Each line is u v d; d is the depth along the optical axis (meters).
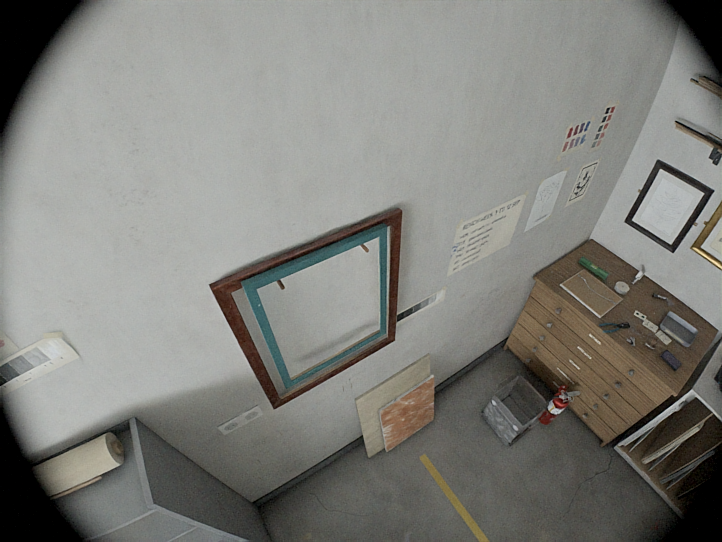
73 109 0.487
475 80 0.932
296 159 0.784
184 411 1.095
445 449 2.243
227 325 0.975
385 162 0.937
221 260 0.834
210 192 0.716
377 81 0.774
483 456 2.204
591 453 2.179
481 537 1.870
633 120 1.687
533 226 1.732
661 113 1.699
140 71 0.515
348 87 0.745
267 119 0.691
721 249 1.663
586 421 2.223
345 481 2.108
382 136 0.878
